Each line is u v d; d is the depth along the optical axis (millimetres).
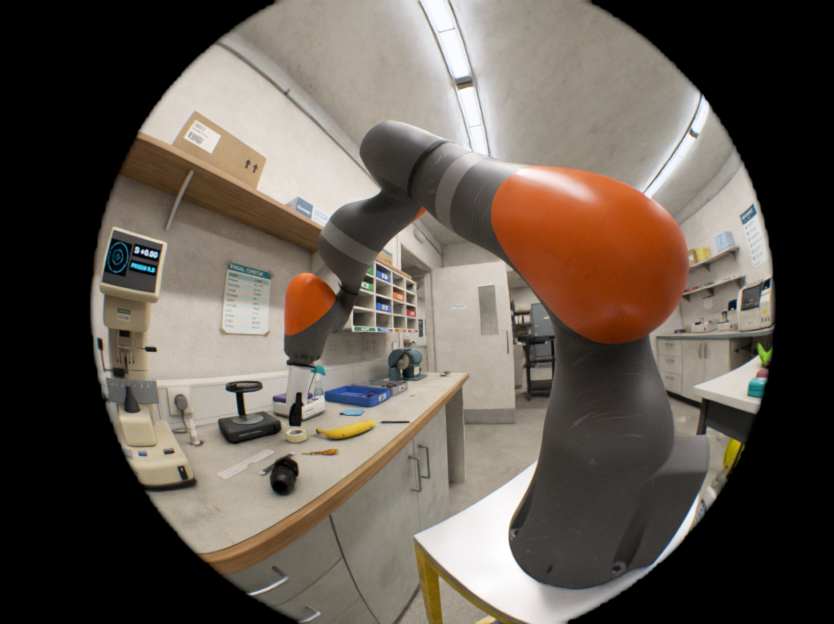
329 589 188
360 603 221
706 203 1326
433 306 3033
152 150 176
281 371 823
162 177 289
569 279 158
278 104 746
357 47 692
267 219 706
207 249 553
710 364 1215
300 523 204
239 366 655
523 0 348
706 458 75
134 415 128
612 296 132
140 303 182
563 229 151
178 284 449
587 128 1218
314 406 666
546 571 118
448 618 311
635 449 128
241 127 590
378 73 897
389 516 456
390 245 1965
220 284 609
